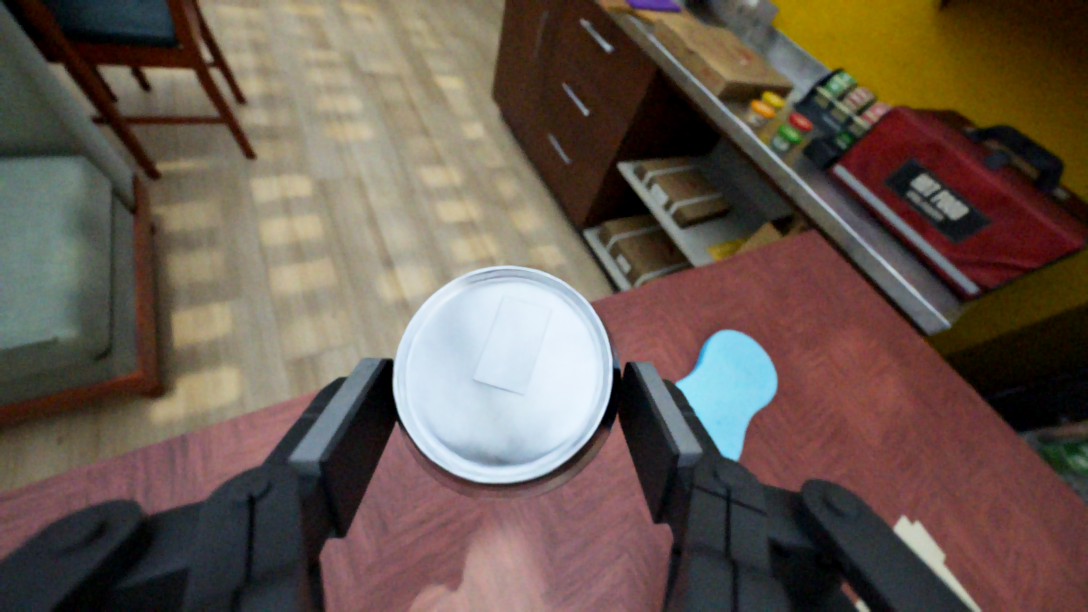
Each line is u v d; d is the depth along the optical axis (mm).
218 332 1142
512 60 1845
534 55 1601
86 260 796
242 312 1194
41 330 692
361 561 272
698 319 512
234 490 58
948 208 774
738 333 499
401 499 299
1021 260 710
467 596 279
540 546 310
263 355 1144
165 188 1347
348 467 76
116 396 985
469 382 93
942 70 1048
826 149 934
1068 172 915
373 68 2121
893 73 1133
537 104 1756
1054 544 481
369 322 1301
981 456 532
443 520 300
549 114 1693
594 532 328
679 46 1066
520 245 1713
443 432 88
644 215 1775
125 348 853
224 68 1553
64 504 243
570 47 1458
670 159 1451
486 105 2258
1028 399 628
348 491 77
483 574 289
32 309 701
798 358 530
